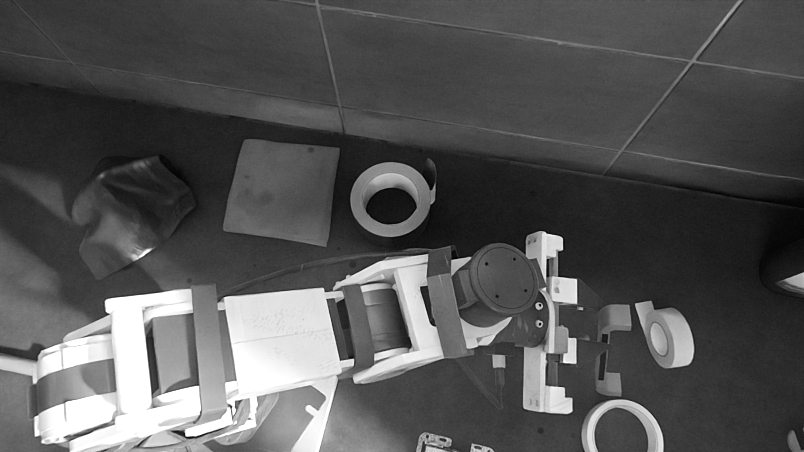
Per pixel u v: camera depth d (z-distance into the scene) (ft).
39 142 2.725
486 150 2.793
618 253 2.548
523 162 2.843
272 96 2.670
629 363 2.380
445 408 2.314
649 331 2.372
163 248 2.543
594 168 2.768
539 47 1.996
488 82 2.250
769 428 2.294
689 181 2.720
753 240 2.574
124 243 2.481
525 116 2.437
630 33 1.850
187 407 1.081
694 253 2.550
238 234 2.569
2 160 2.690
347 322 1.421
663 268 2.525
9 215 2.594
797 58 1.821
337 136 2.746
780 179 2.551
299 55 2.309
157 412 1.058
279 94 2.638
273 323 1.269
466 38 2.021
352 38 2.140
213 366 1.127
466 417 2.302
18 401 2.313
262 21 2.140
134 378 1.063
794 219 2.610
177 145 2.724
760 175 2.549
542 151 2.701
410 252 1.499
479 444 2.267
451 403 2.321
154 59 2.543
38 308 2.446
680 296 2.481
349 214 2.606
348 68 2.334
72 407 1.124
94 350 1.176
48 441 1.148
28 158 2.695
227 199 2.628
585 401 2.326
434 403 2.320
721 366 2.378
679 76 2.018
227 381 1.167
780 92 1.992
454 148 2.834
